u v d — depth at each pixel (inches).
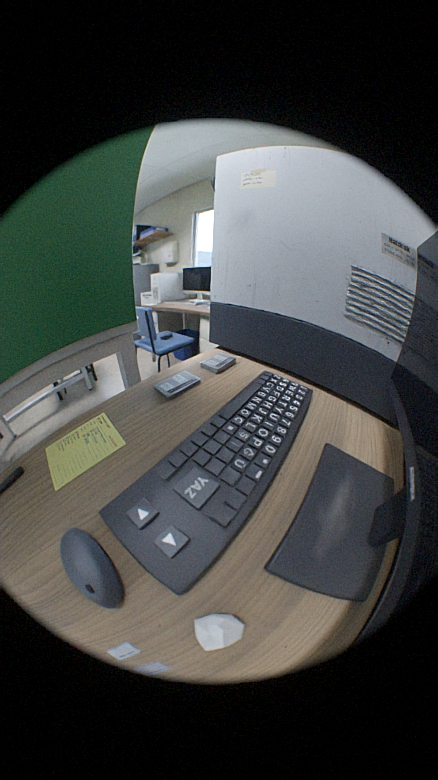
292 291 12.82
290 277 12.18
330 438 10.83
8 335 5.76
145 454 9.58
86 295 9.93
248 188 7.89
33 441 40.28
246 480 7.79
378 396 11.53
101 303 11.35
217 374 16.96
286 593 3.78
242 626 2.30
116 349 15.22
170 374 16.71
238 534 6.35
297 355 15.72
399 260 4.54
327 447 9.56
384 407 11.38
